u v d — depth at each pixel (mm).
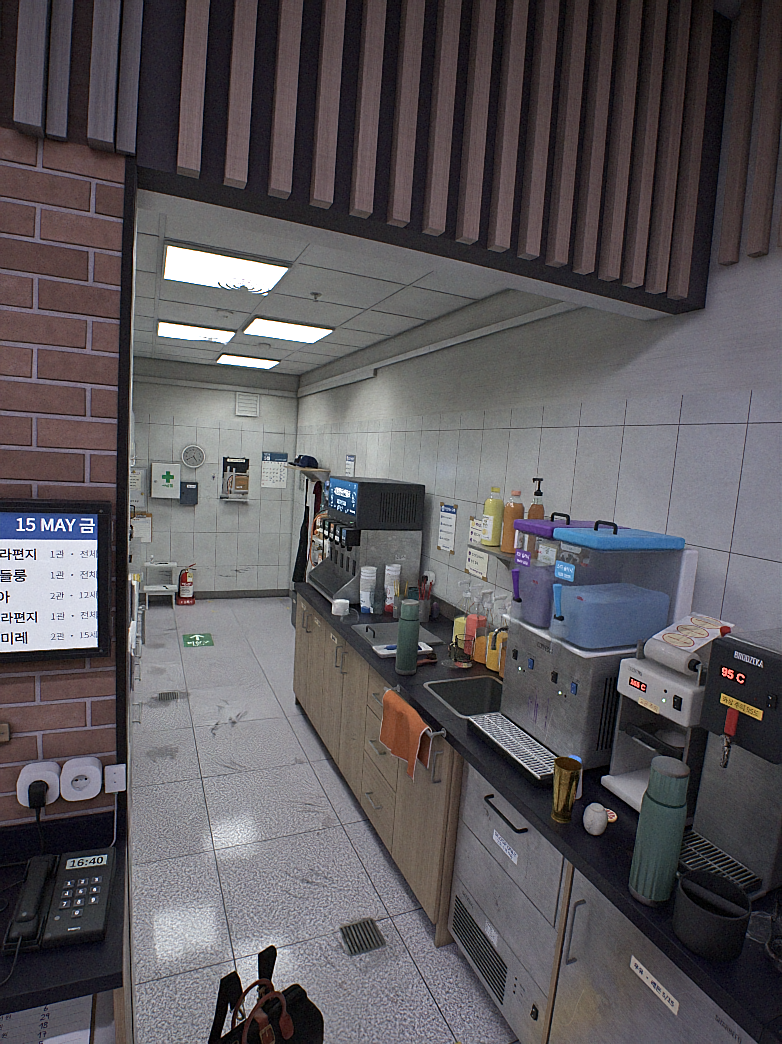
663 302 1799
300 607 3873
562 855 1496
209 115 1165
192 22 1091
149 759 3197
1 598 1086
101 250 1127
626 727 1598
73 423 1149
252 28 1137
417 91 1297
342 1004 1820
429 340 3633
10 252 1062
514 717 1950
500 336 2900
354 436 4913
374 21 1234
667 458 1954
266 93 1203
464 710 2416
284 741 3526
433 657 2572
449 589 3352
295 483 6814
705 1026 1049
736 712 1211
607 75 1501
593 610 1612
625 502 2128
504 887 1736
